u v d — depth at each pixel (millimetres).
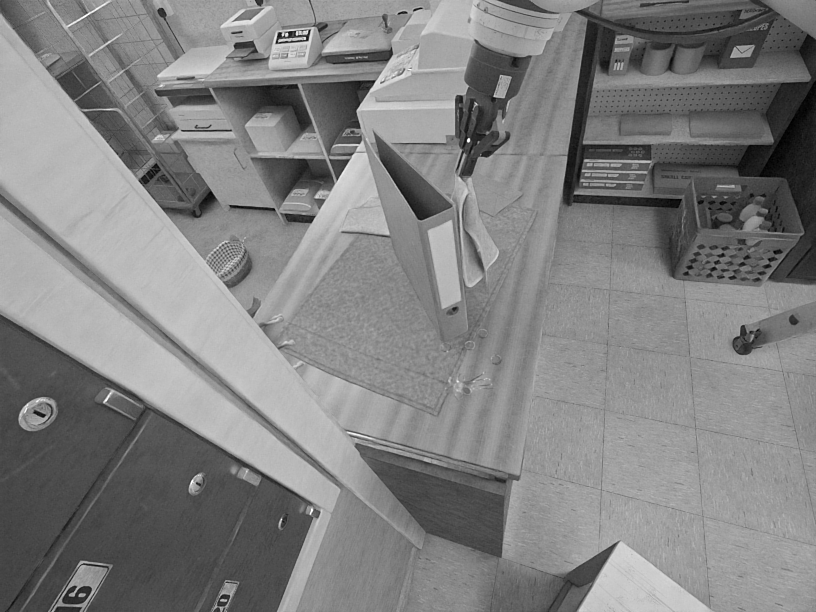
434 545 1420
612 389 1624
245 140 2221
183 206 2774
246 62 1964
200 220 2868
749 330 1585
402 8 1948
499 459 672
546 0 325
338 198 1179
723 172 2014
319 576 704
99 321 279
